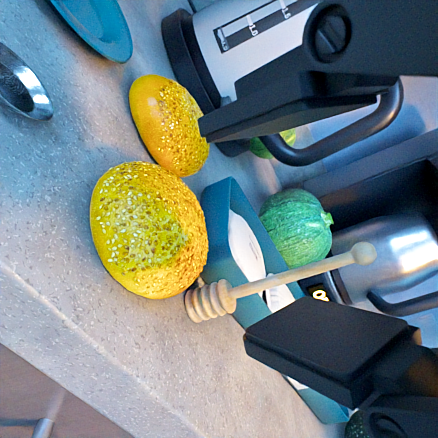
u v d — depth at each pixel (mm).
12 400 200
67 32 193
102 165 178
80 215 150
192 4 547
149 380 151
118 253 139
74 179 154
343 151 733
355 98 76
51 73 167
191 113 229
